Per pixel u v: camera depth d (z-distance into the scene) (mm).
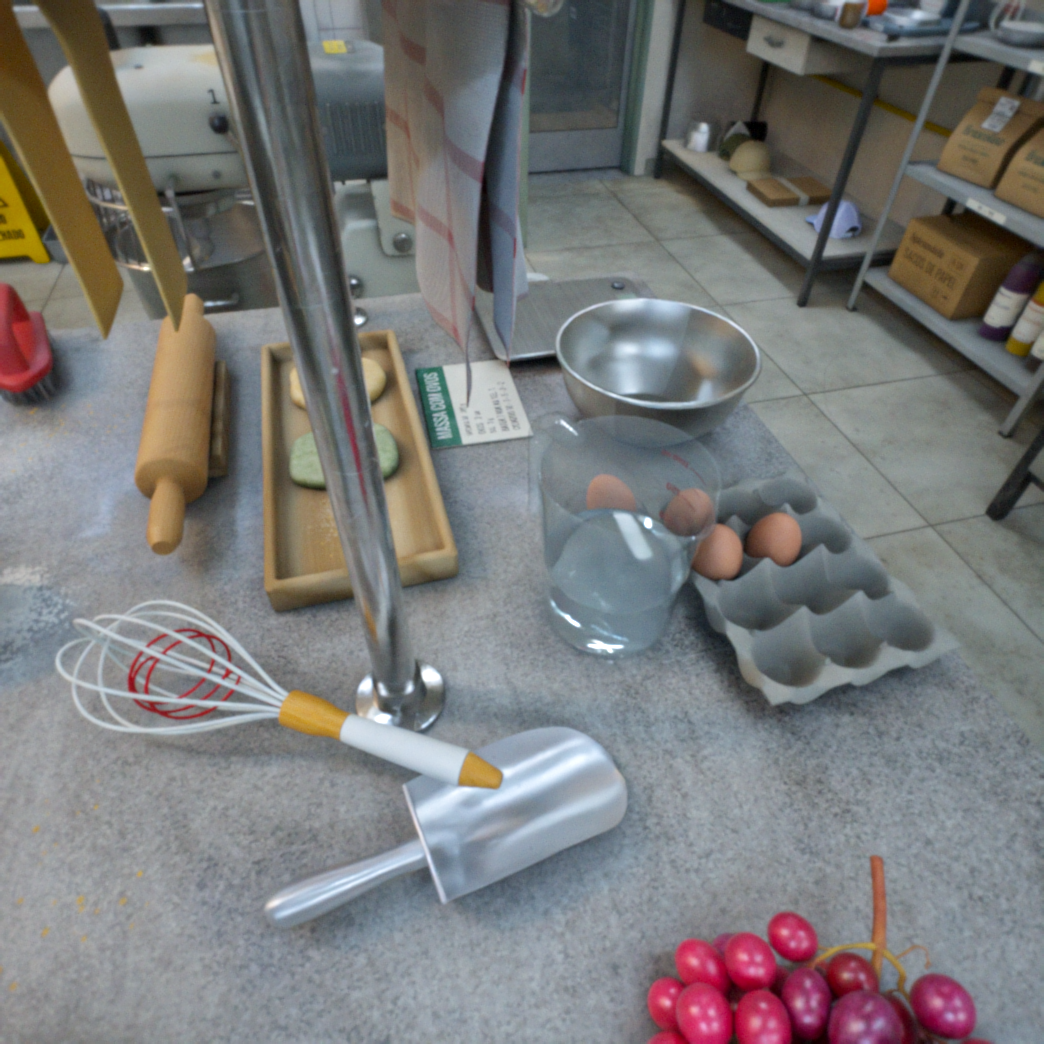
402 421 700
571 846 417
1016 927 390
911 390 2390
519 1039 349
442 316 507
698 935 384
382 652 421
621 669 507
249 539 593
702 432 644
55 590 549
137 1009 355
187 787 438
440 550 547
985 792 445
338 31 3080
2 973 365
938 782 450
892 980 370
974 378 2452
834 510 593
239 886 397
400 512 606
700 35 3481
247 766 448
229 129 879
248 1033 349
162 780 441
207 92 850
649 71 3535
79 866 403
